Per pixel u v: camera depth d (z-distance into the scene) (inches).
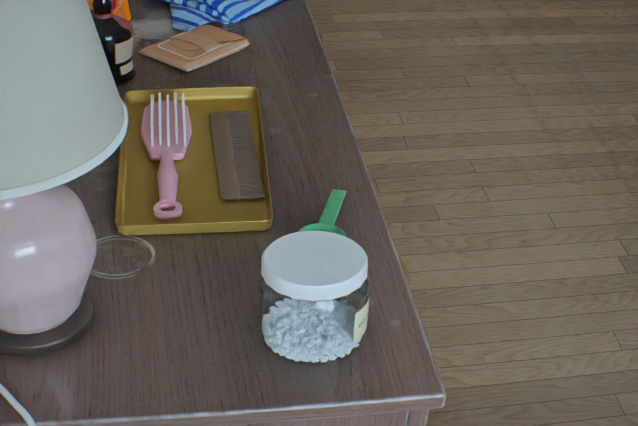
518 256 88.39
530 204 94.12
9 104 28.03
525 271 86.90
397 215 92.37
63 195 34.65
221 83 51.45
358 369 36.65
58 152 29.57
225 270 40.59
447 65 113.28
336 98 50.58
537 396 75.87
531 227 91.52
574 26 121.80
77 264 34.57
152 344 37.31
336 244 35.75
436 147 100.80
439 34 118.87
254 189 44.24
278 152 46.89
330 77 52.13
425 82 110.29
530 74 112.37
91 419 34.42
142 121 47.76
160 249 41.46
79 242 34.47
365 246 41.94
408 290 39.98
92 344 37.20
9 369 36.05
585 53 116.63
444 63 113.61
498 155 100.04
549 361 78.74
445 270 86.78
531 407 75.01
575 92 109.74
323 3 124.30
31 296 34.04
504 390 76.31
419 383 36.18
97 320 38.18
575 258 88.35
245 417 35.18
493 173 97.71
